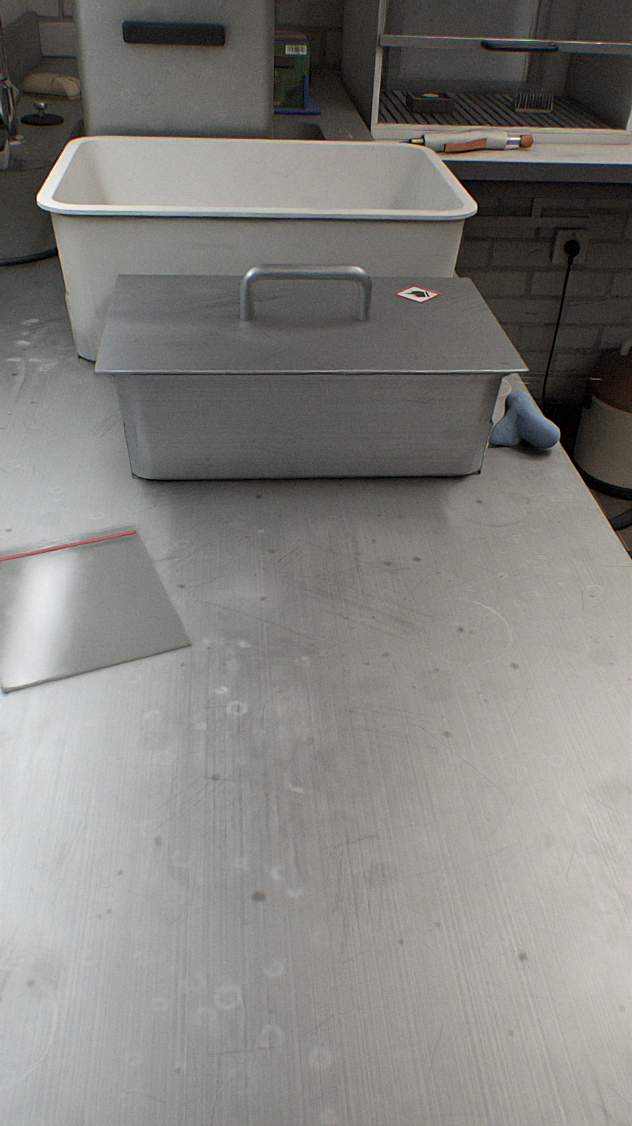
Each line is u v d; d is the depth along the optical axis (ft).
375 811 1.293
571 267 7.717
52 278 2.951
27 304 2.765
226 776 1.333
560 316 7.780
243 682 1.492
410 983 1.091
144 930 1.133
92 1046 1.018
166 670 1.507
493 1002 1.077
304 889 1.188
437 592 1.705
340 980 1.091
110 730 1.396
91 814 1.270
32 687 1.464
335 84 6.098
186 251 2.253
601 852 1.253
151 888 1.180
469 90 6.317
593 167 5.141
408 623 1.629
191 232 2.224
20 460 2.028
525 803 1.316
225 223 2.217
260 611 1.640
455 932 1.148
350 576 1.734
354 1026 1.047
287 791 1.316
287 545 1.807
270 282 2.189
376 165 2.840
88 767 1.337
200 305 2.052
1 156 3.957
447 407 1.910
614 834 1.278
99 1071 0.997
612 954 1.132
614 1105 0.990
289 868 1.213
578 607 1.686
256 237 2.245
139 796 1.298
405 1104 0.982
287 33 6.489
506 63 6.273
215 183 2.826
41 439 2.107
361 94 5.676
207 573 1.724
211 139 2.773
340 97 5.724
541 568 1.779
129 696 1.456
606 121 5.686
